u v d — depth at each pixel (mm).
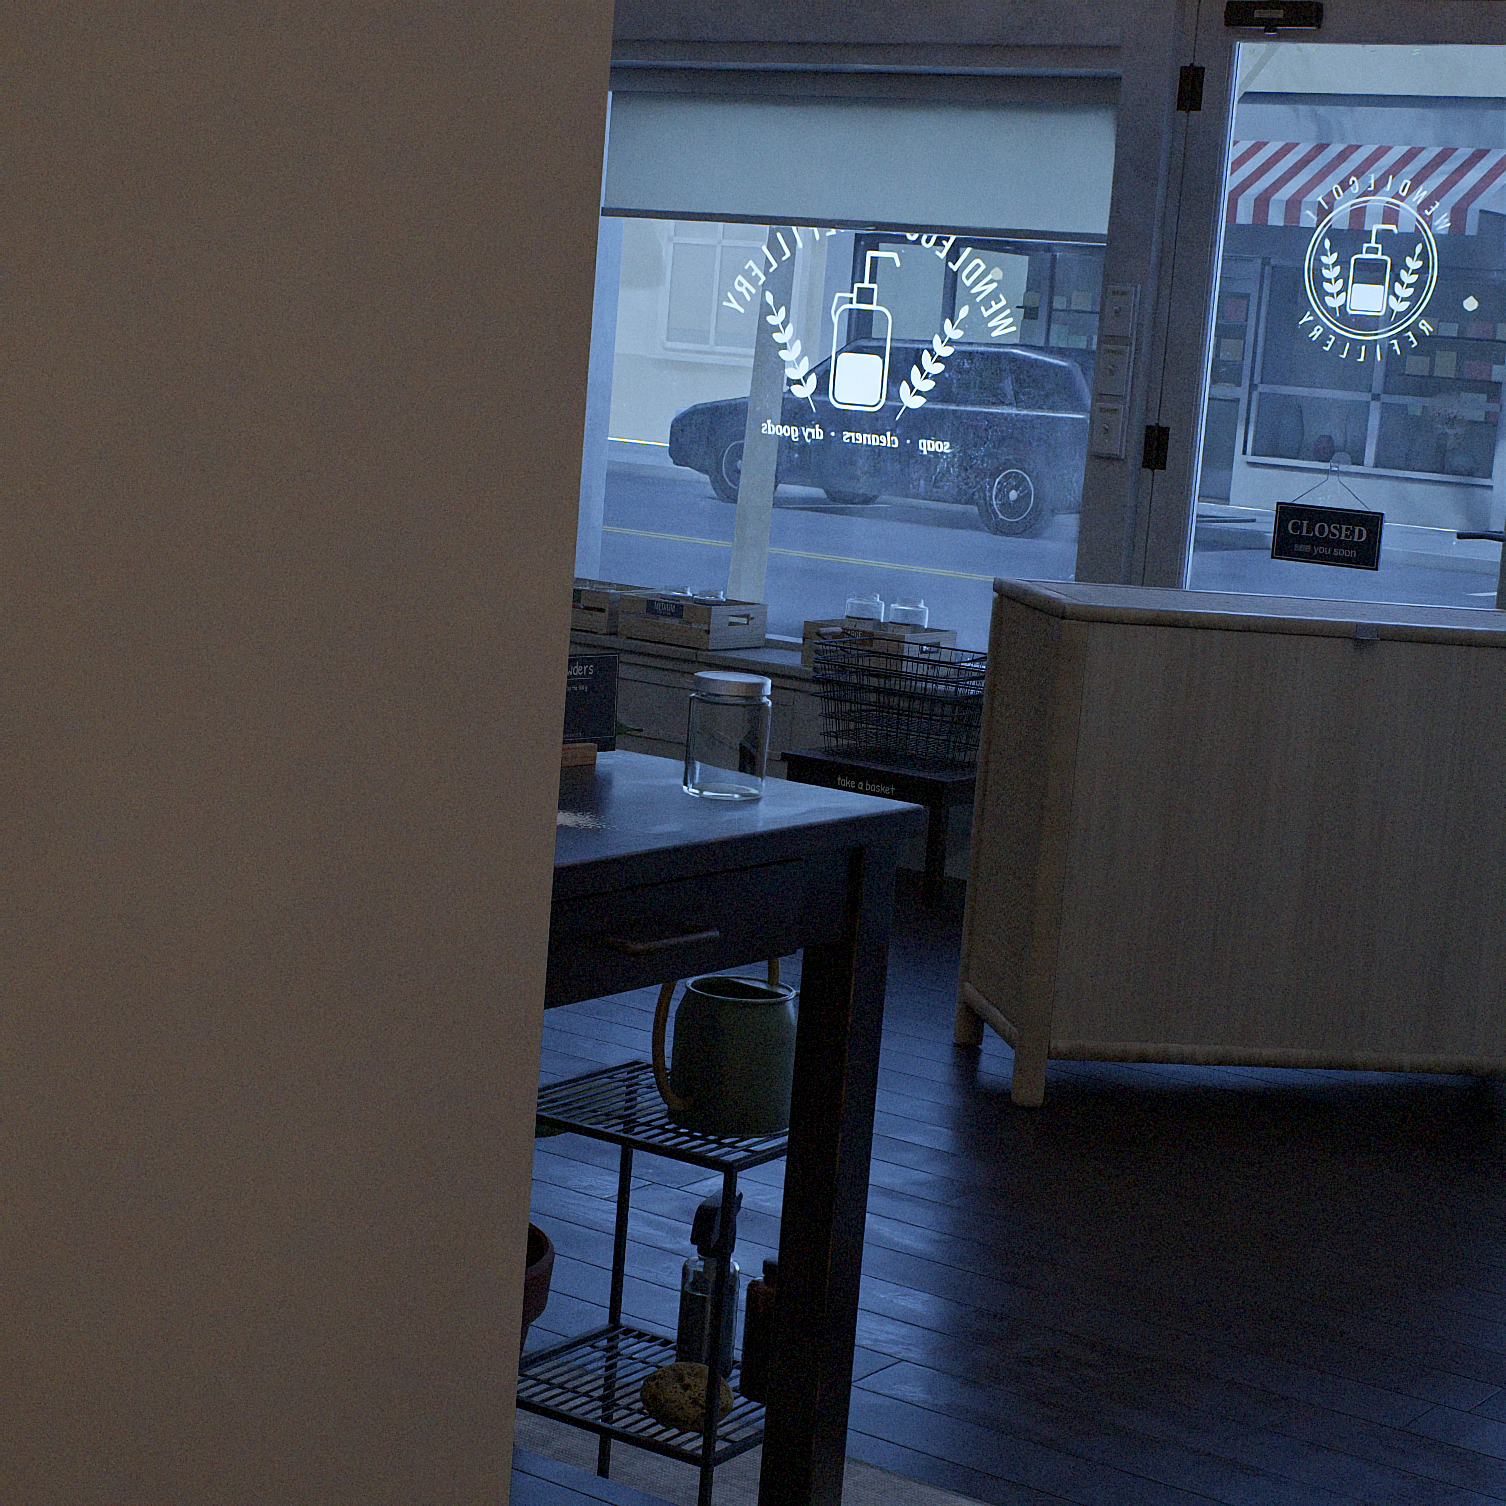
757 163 7772
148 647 943
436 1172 1096
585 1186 4456
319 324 983
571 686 2638
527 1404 2950
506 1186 1131
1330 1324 4087
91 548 917
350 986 1043
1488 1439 3690
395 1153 1076
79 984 940
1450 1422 3740
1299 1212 4619
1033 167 7307
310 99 965
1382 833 5145
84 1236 957
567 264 1082
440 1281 1107
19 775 907
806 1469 2610
